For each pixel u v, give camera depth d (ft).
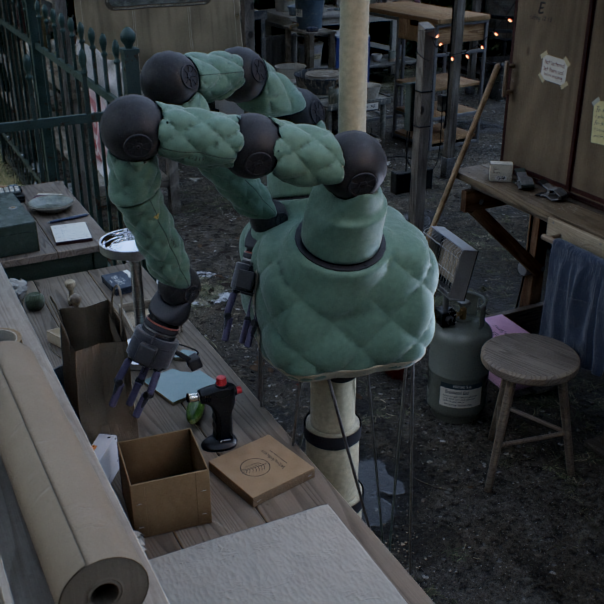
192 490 4.916
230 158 4.438
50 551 2.859
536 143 10.994
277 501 5.226
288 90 5.594
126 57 10.180
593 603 8.248
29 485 3.152
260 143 4.438
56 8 15.001
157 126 4.244
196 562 4.673
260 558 4.697
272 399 11.565
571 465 9.949
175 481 4.853
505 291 14.573
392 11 22.281
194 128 4.322
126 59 10.189
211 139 4.355
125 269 8.413
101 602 2.833
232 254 16.126
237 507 5.179
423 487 9.853
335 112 21.846
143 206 4.539
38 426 3.421
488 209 18.248
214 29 28.804
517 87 11.109
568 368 9.243
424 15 21.545
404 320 5.405
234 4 27.960
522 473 10.073
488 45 34.105
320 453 6.206
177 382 6.432
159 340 5.107
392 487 9.858
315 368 5.413
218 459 5.492
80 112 13.155
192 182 20.064
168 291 5.066
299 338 5.276
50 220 9.096
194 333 7.198
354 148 4.692
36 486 3.119
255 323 5.566
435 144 22.837
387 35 31.741
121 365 5.462
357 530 4.986
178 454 5.312
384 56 30.536
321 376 5.473
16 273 8.302
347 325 5.305
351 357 5.420
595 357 9.498
